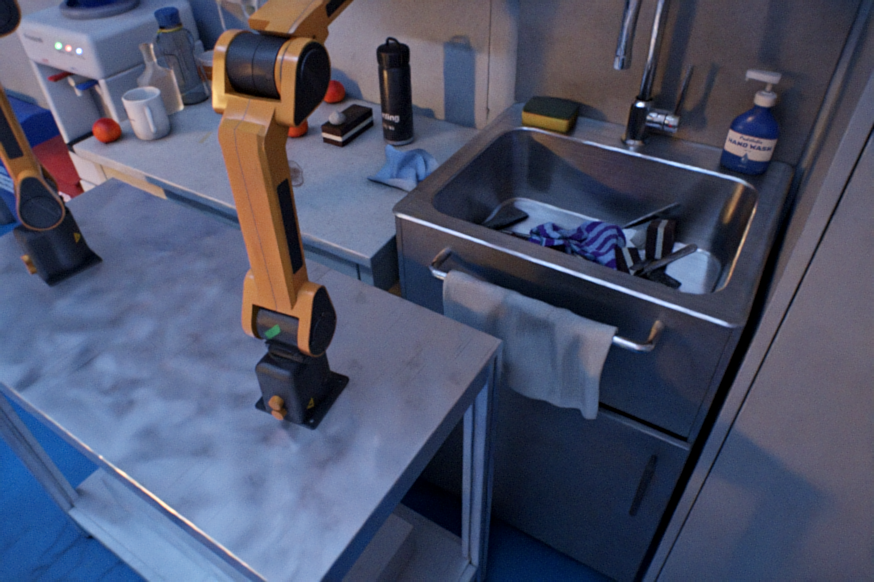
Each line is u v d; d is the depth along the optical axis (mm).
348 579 1130
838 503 864
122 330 896
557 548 1319
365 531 677
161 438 751
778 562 1000
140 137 1365
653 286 830
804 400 797
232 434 753
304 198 1170
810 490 877
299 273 668
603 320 901
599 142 1136
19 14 771
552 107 1179
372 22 1359
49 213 922
